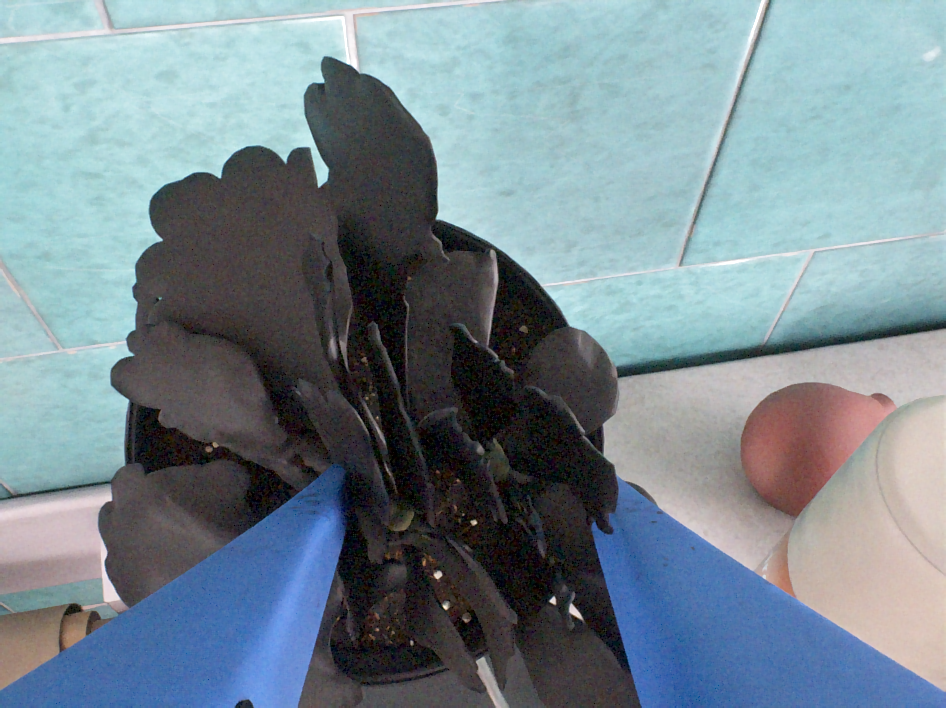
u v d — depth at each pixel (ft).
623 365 1.498
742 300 1.398
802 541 0.651
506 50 0.902
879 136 1.126
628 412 1.410
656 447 1.367
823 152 1.131
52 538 1.536
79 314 1.116
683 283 1.324
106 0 0.773
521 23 0.878
